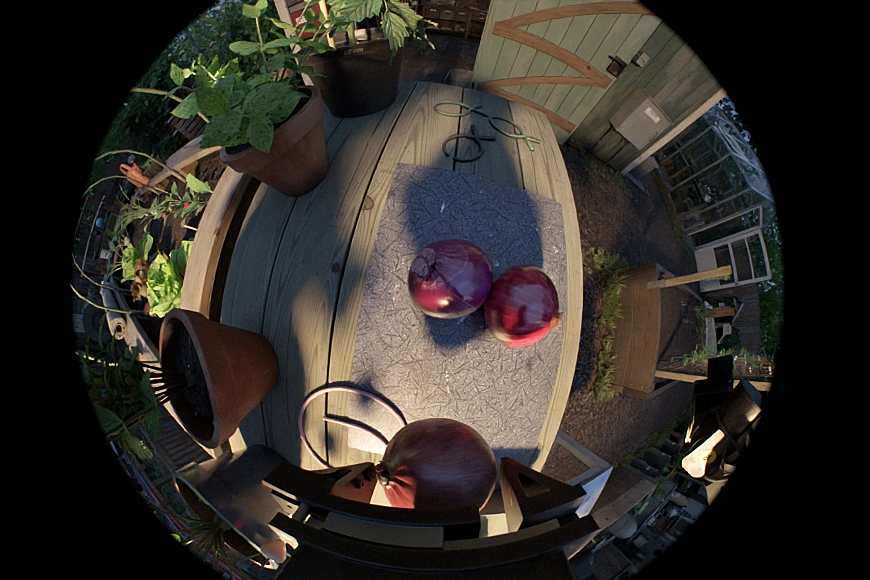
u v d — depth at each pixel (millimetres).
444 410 184
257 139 80
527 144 249
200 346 70
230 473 67
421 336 195
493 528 124
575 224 232
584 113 835
